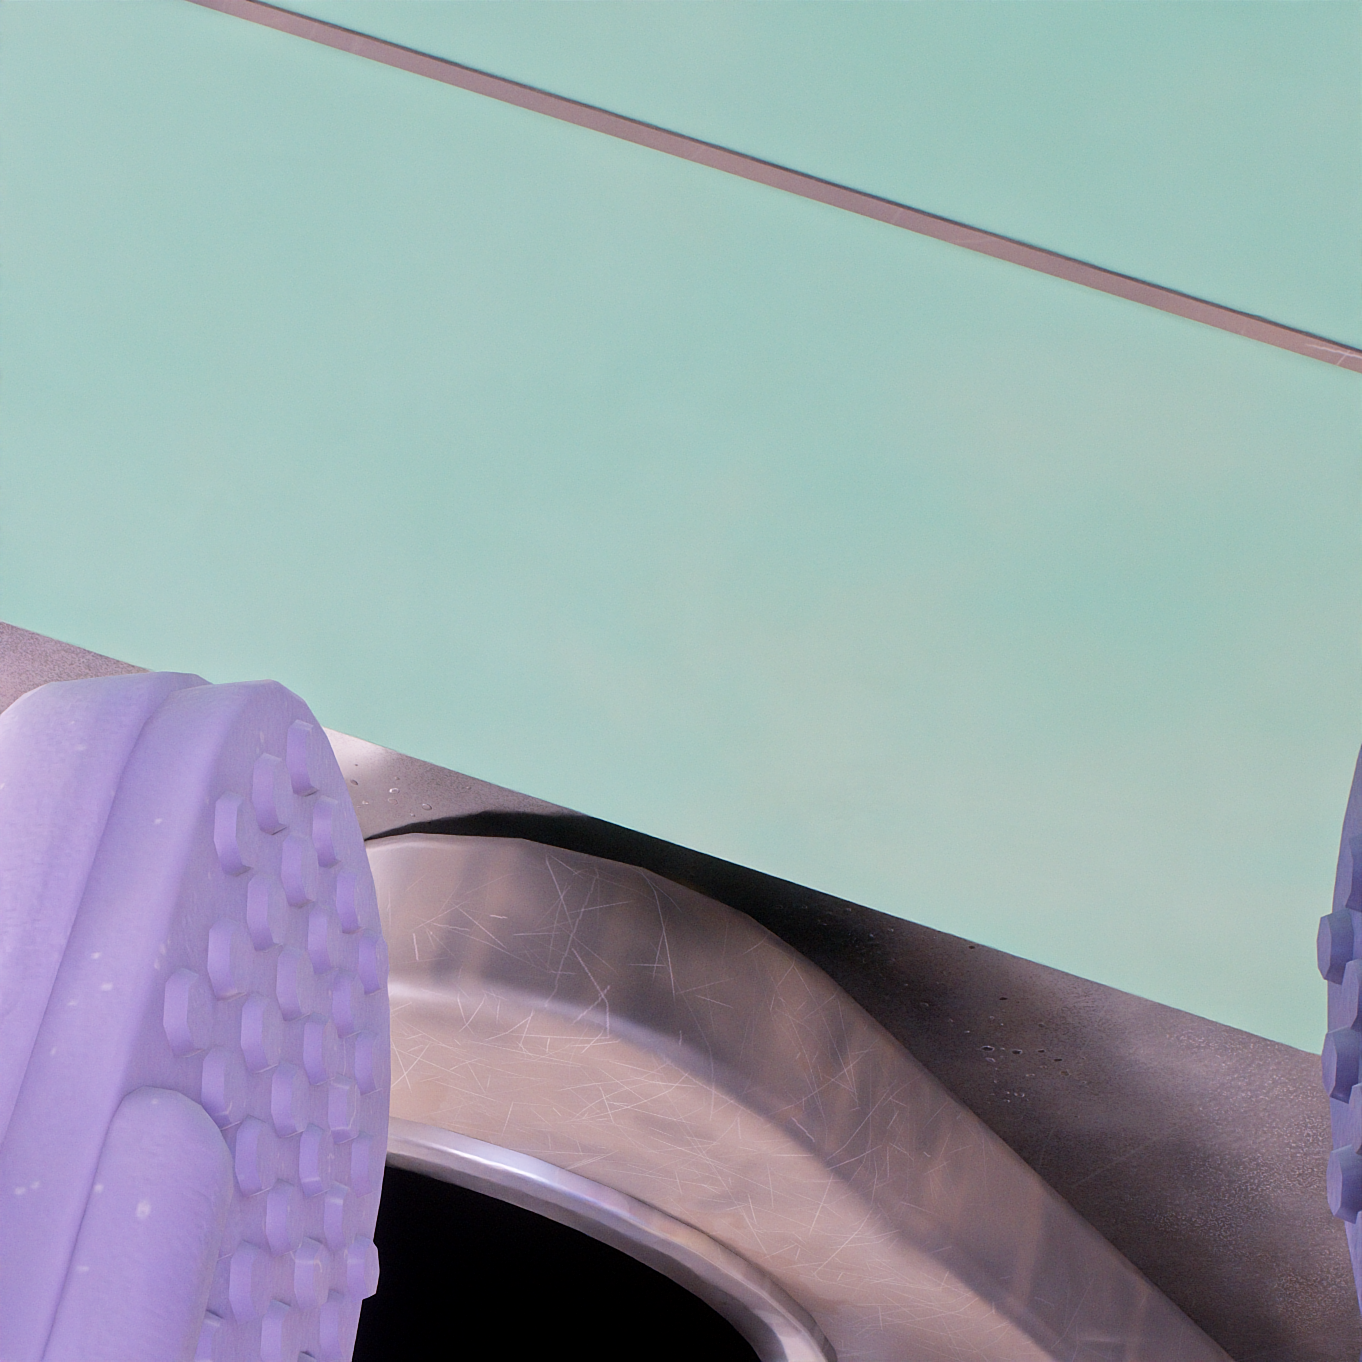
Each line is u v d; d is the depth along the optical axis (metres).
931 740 0.146
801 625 0.139
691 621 0.142
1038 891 0.159
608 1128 0.246
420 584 0.149
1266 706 0.131
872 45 0.098
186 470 0.145
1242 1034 0.238
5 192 0.125
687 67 0.102
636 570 0.139
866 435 0.121
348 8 0.105
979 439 0.118
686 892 0.234
